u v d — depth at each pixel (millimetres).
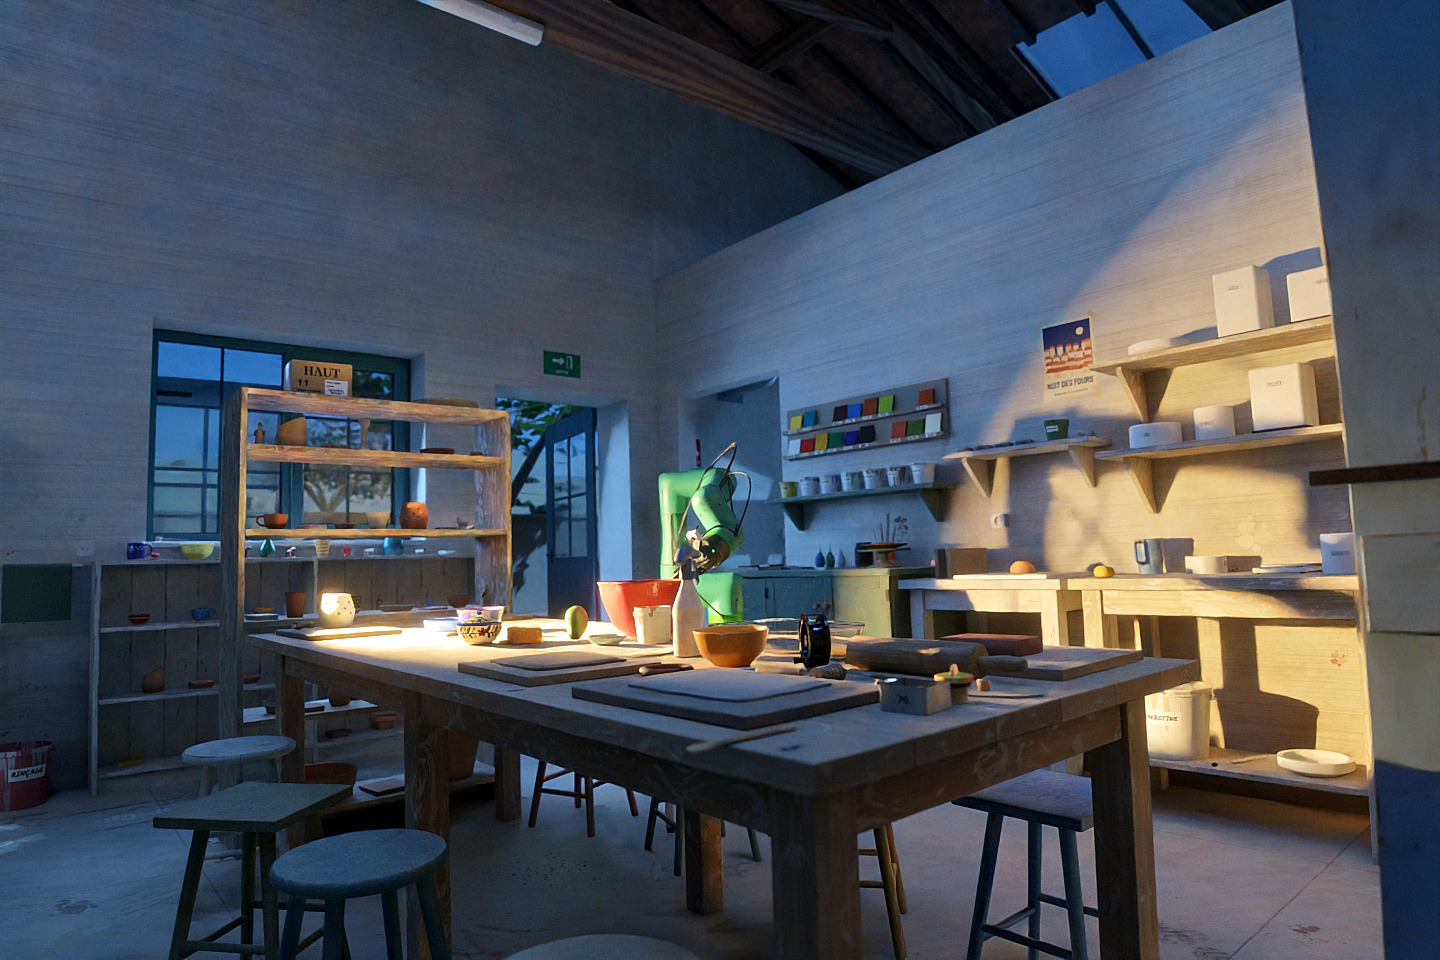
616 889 2511
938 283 4326
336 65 4872
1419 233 935
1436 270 923
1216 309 3117
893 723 1052
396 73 5104
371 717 4665
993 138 4105
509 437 3622
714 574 3263
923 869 2587
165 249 4231
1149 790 1488
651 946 1141
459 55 5386
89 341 3989
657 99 6415
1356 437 976
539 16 3696
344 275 4803
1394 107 955
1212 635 3280
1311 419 2928
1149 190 3523
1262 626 3146
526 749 1492
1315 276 2854
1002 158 4064
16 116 3865
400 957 1670
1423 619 908
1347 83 990
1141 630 3385
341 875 1433
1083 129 3753
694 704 1135
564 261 5757
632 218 6161
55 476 3857
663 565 3261
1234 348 3106
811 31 5896
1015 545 3948
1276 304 3146
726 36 6235
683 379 5920
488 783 3634
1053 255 3849
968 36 5874
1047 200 3879
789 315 5143
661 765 1192
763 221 7029
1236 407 3243
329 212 4778
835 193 7660
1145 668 1428
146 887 2574
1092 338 3696
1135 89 3577
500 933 2222
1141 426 3290
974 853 2706
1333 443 2991
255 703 4301
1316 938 1992
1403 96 948
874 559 4582
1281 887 2306
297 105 4711
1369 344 969
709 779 1112
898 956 2005
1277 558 3116
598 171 6005
